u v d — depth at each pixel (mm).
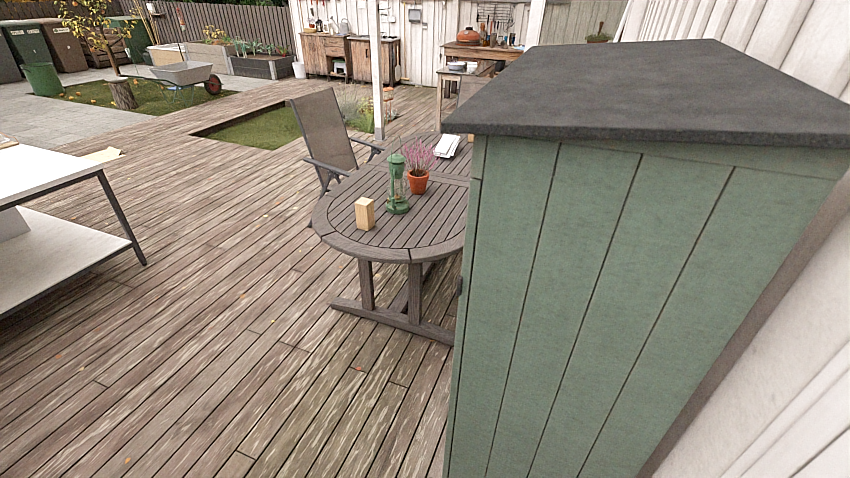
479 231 651
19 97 6752
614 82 665
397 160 1921
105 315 2447
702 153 471
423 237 1890
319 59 7984
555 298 664
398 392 2021
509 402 856
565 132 480
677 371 649
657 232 541
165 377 2074
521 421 876
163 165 4411
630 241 562
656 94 572
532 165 558
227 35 9069
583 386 747
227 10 8788
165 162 4482
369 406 1952
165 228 3313
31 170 2330
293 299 2596
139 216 3464
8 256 2567
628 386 705
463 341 818
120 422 1864
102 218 3424
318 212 2074
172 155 4663
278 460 1726
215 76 7096
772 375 520
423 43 7528
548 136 490
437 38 7384
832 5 581
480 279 704
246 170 4344
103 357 2177
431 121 5969
